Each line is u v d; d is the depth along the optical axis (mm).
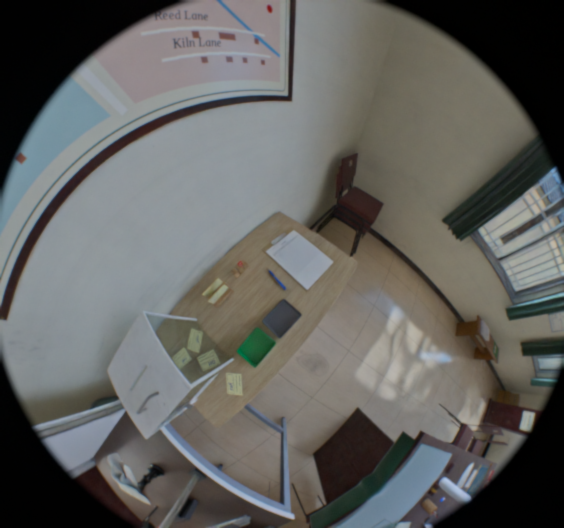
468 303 873
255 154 380
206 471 155
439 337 1053
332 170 931
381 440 402
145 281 340
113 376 157
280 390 960
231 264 617
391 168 847
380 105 446
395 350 1061
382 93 350
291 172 605
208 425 753
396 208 1120
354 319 1215
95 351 196
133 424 178
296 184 721
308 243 663
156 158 170
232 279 588
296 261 622
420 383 858
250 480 462
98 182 93
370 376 977
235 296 558
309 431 774
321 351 1104
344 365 1042
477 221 424
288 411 873
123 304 285
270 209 710
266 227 706
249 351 469
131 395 150
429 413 649
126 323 318
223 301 541
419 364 958
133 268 278
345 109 426
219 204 432
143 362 195
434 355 970
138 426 114
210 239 511
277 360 461
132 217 207
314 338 1152
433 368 903
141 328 228
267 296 560
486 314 642
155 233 293
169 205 282
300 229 703
